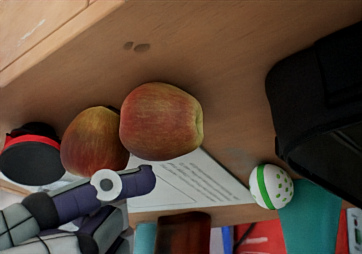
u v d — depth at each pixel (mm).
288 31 278
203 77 334
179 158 467
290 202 492
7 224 199
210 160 464
